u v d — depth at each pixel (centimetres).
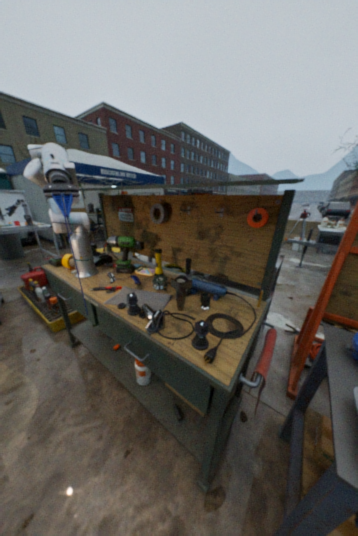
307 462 74.4
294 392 126.4
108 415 116.1
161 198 114.5
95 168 508.7
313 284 306.5
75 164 465.3
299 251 510.1
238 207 86.7
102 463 95.0
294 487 68.2
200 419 97.5
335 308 120.4
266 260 86.5
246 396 128.8
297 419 89.5
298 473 71.7
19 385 133.5
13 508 80.8
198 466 94.5
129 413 117.4
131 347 81.0
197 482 86.9
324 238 334.4
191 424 95.2
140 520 78.3
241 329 71.3
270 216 79.4
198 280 95.1
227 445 102.9
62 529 75.9
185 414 99.6
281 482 89.6
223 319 77.8
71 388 132.2
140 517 79.1
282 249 528.3
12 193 354.9
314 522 45.9
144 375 110.4
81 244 109.7
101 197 155.0
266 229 82.1
